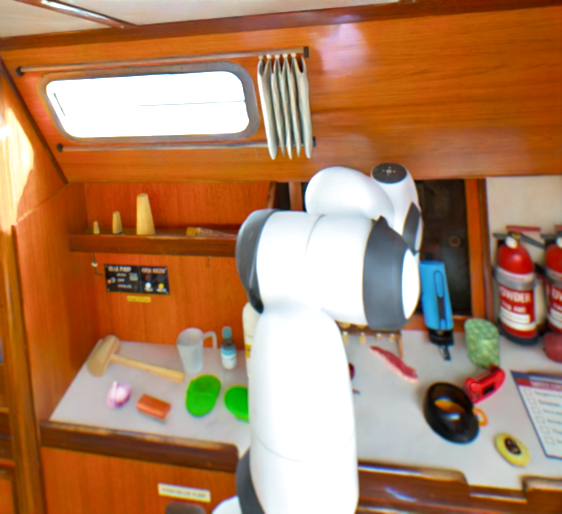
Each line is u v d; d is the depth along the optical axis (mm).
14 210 1000
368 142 1003
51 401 1058
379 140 995
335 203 550
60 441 981
